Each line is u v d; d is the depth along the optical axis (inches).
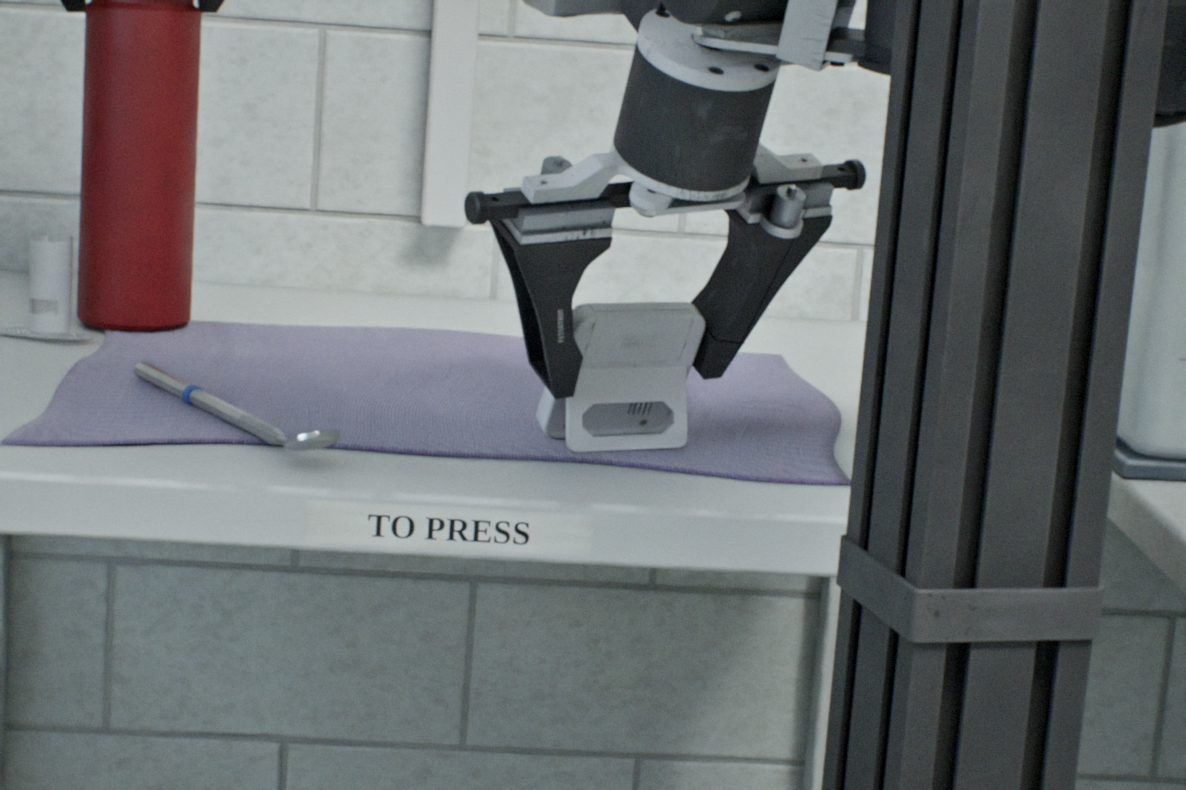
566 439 42.52
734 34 38.81
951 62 30.62
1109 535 58.53
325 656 57.86
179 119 49.01
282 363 47.82
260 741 58.22
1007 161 30.67
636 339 42.53
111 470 39.46
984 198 30.30
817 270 56.80
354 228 55.90
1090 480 31.51
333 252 55.98
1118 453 50.45
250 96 55.16
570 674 58.34
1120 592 58.83
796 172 41.85
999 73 30.01
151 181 48.89
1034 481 31.29
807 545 39.99
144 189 48.88
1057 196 30.55
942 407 30.73
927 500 30.98
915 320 31.37
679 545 39.85
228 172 55.46
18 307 51.39
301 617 57.63
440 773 58.62
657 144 39.56
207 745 58.10
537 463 41.90
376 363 48.48
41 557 57.01
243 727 58.07
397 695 58.17
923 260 31.16
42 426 41.47
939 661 31.46
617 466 42.10
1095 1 30.15
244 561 57.28
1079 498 31.52
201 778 58.25
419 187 55.81
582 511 39.63
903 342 31.70
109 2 48.49
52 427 41.48
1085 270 31.27
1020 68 30.44
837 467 42.91
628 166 40.08
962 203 30.23
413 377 47.50
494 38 55.32
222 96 55.12
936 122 30.85
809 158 42.14
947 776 32.21
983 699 31.75
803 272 56.78
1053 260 30.72
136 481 39.09
